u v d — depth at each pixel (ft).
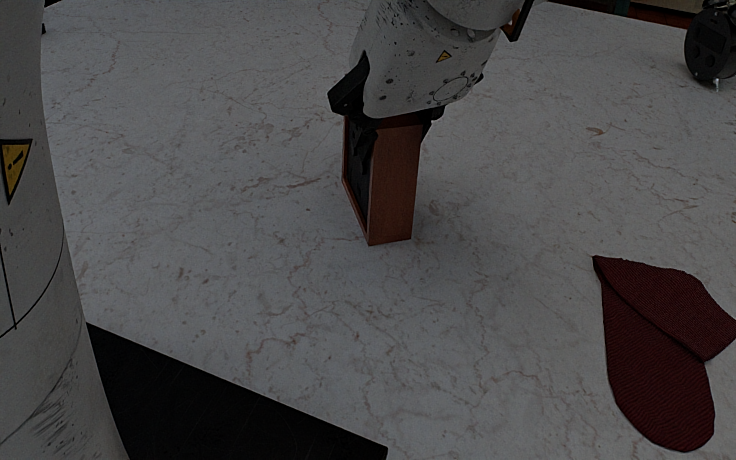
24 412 0.625
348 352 1.509
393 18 1.274
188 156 2.125
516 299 1.700
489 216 1.990
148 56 2.717
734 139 2.534
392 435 1.340
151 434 1.191
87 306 1.559
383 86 1.391
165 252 1.738
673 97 2.806
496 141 2.370
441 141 2.338
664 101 2.766
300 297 1.642
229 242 1.792
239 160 2.131
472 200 2.052
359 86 1.456
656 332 1.627
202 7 3.225
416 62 1.338
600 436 1.379
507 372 1.500
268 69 2.708
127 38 2.848
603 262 1.787
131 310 1.560
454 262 1.801
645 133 2.515
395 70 1.347
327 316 1.596
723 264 1.891
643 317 1.667
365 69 1.434
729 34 2.731
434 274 1.754
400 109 1.512
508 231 1.936
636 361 1.544
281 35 3.016
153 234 1.794
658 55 3.192
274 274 1.703
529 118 2.539
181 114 2.345
